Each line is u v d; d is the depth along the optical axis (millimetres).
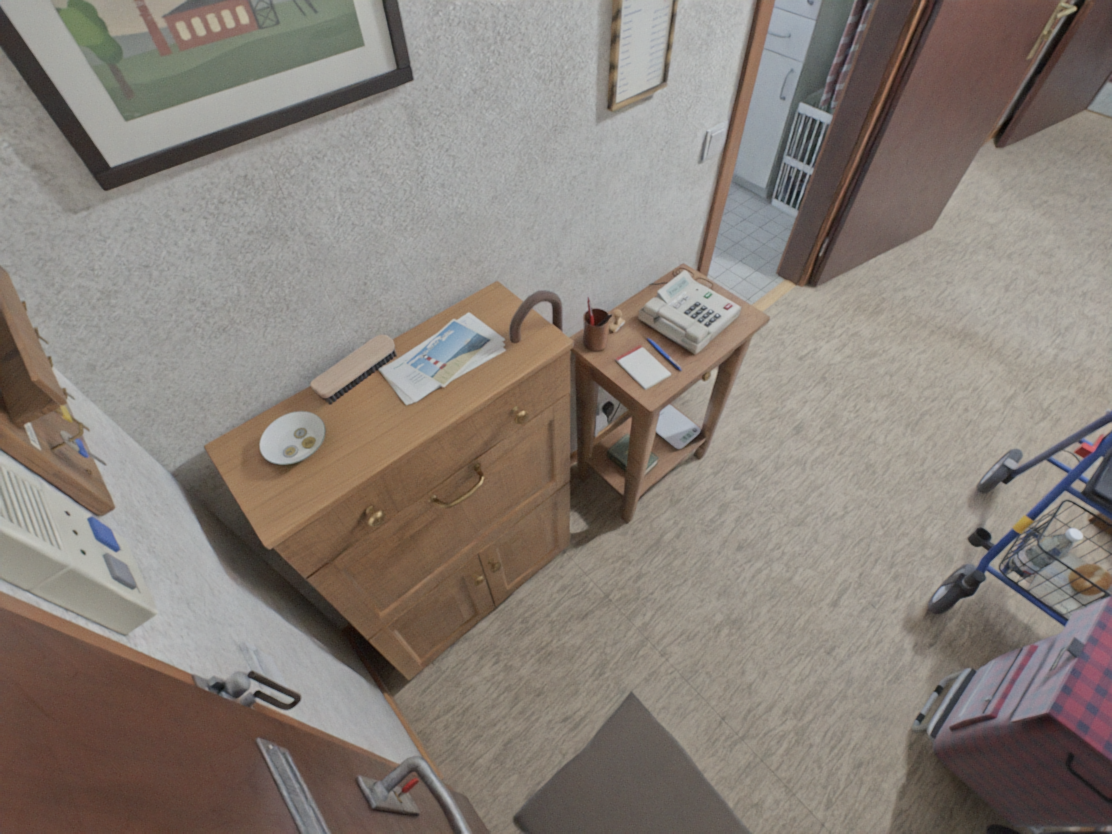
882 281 2814
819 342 2568
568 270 1439
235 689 498
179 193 754
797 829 1505
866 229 2635
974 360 2497
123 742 299
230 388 984
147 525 699
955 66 2110
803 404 2356
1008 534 1595
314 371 1085
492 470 1248
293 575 1426
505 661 1761
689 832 1498
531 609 1856
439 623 1564
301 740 570
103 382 834
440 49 876
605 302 1654
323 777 558
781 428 2284
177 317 850
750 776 1577
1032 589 1584
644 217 1527
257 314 935
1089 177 3359
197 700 413
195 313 865
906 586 1895
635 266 1647
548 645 1788
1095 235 3026
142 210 738
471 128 998
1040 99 3345
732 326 1595
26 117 614
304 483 945
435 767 1537
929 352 2527
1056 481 2131
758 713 1670
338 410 1036
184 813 307
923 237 3024
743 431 2276
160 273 798
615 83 1140
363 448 986
